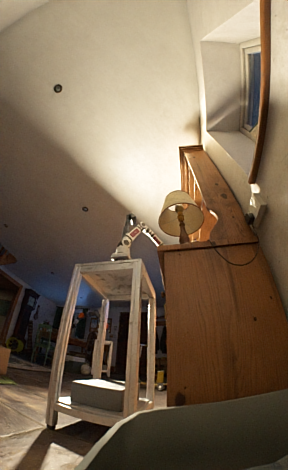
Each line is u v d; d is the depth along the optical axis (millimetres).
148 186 2060
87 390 553
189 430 246
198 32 626
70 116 1387
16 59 802
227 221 813
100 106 1329
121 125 1487
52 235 2857
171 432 244
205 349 472
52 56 874
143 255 3208
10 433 253
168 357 481
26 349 4115
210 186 1026
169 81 1129
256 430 196
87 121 1443
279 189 503
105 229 2695
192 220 1081
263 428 191
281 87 302
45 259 3518
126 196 2191
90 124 1470
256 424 208
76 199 2239
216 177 1084
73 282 864
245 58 687
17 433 272
